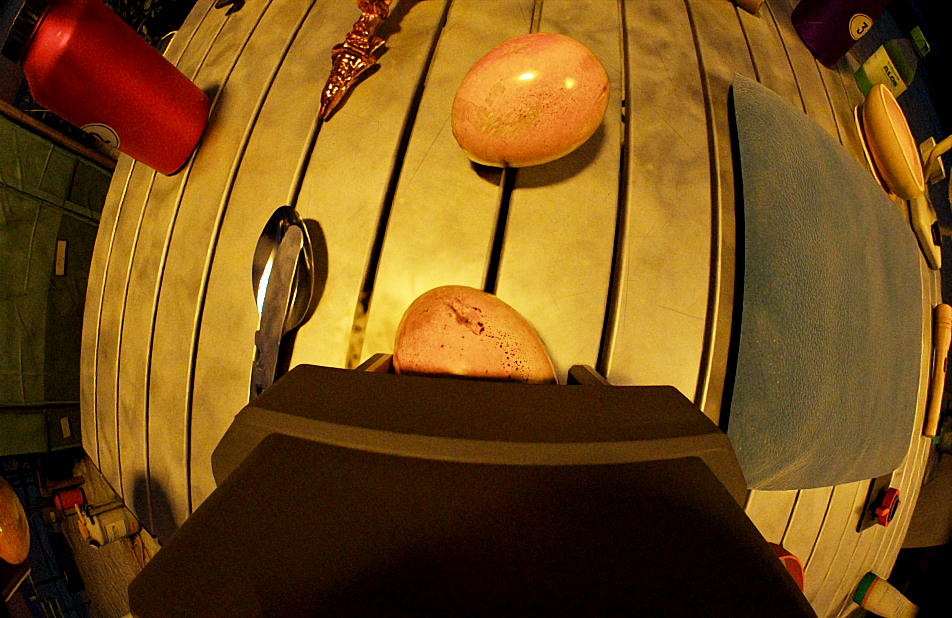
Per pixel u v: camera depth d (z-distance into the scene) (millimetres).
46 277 608
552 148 136
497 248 556
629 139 169
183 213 199
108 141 131
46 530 1206
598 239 165
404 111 184
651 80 170
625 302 160
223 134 202
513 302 167
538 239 169
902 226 104
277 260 165
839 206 120
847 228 117
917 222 102
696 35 172
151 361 192
